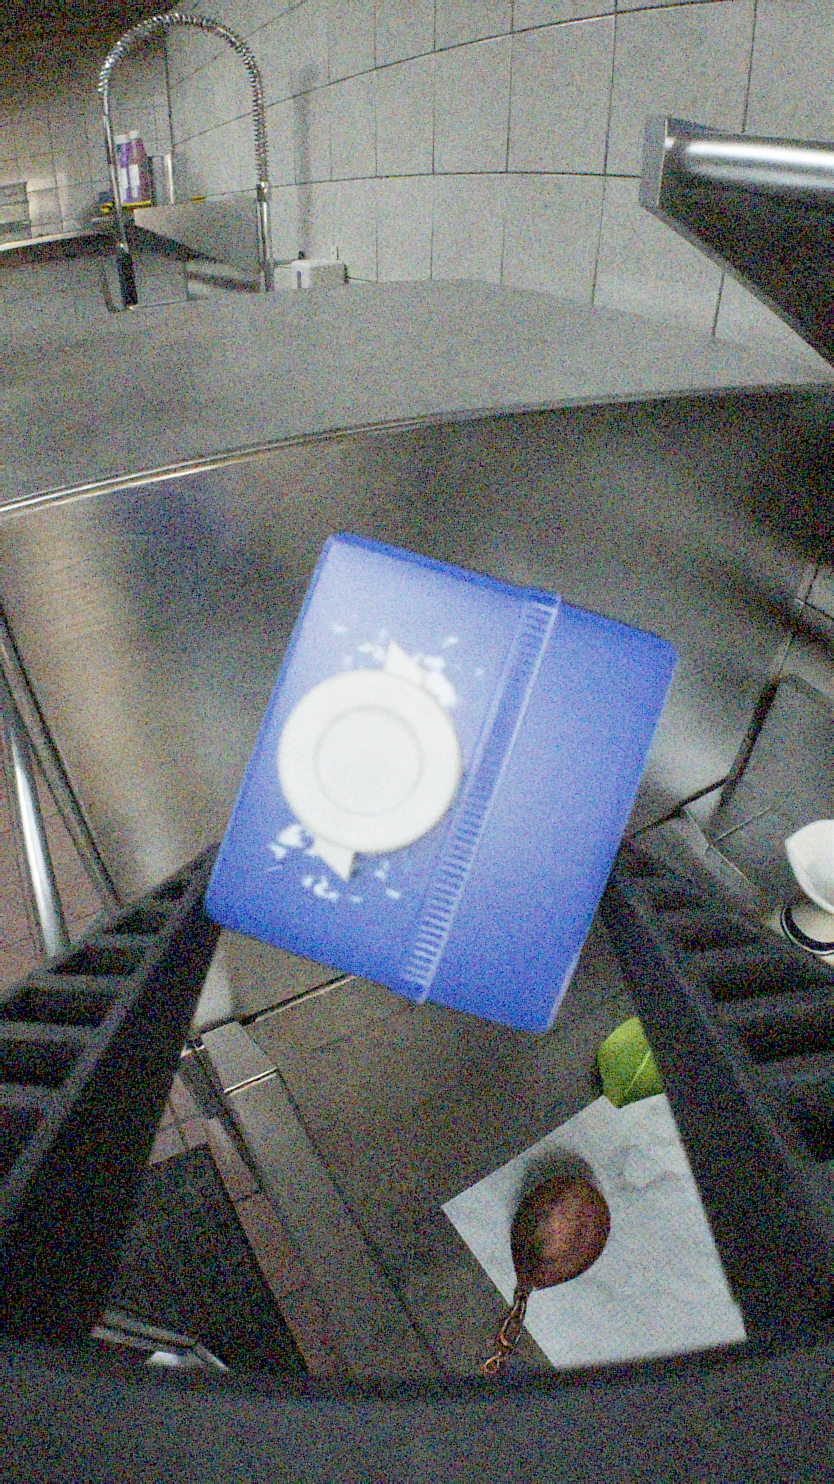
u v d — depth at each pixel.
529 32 0.696
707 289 0.673
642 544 0.508
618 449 0.441
